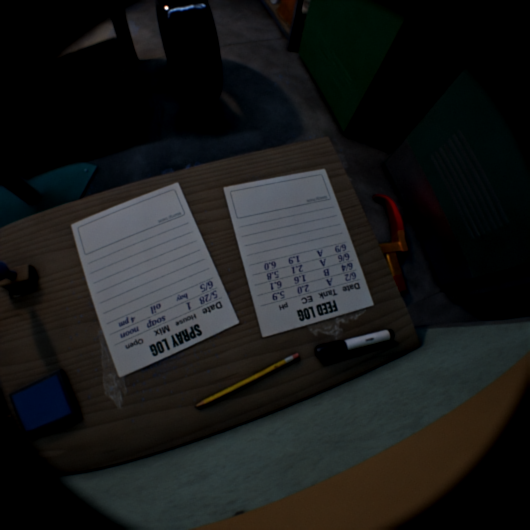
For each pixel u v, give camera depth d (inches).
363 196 64.02
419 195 58.33
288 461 9.26
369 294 17.33
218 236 17.32
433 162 51.55
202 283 16.40
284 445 10.65
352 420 10.73
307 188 18.79
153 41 70.93
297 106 69.00
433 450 6.12
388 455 6.78
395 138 69.98
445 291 60.19
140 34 71.49
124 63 55.15
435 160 51.05
